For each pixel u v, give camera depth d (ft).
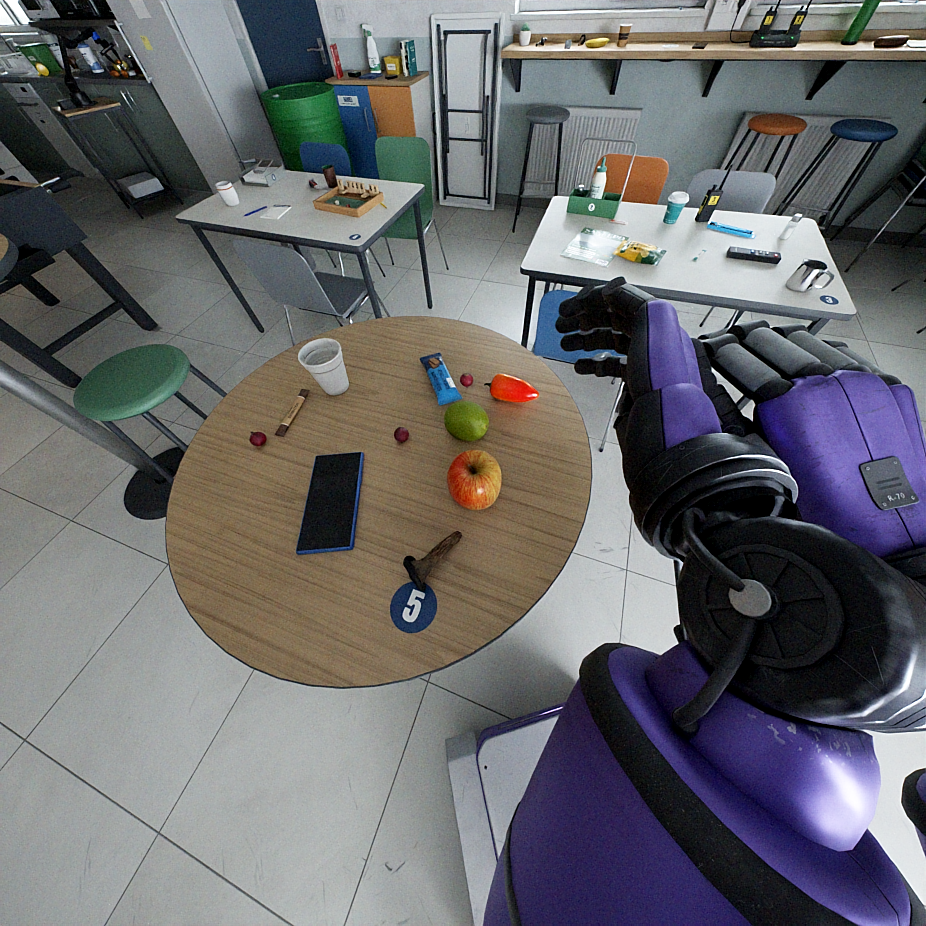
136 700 4.067
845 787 0.408
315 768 3.659
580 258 4.552
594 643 4.194
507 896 0.589
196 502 1.591
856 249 8.874
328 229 5.384
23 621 4.619
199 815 3.495
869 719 0.388
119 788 3.637
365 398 1.916
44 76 11.307
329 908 3.118
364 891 3.166
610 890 0.447
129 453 4.998
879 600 0.385
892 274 8.196
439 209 11.283
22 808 3.580
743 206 5.608
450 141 10.153
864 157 7.316
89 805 3.571
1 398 7.094
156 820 3.488
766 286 4.055
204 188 12.872
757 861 0.375
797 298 3.902
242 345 7.735
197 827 3.447
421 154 7.177
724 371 1.134
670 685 0.539
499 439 1.719
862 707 0.373
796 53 6.539
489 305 8.187
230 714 3.953
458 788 3.111
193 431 6.371
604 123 8.766
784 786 0.419
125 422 6.570
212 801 3.550
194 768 3.701
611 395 6.429
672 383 0.763
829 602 0.412
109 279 7.216
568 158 9.567
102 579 4.893
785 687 0.426
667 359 0.798
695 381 0.831
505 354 2.071
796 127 6.979
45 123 12.685
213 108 10.090
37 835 3.463
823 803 0.407
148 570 4.937
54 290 9.433
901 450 0.920
